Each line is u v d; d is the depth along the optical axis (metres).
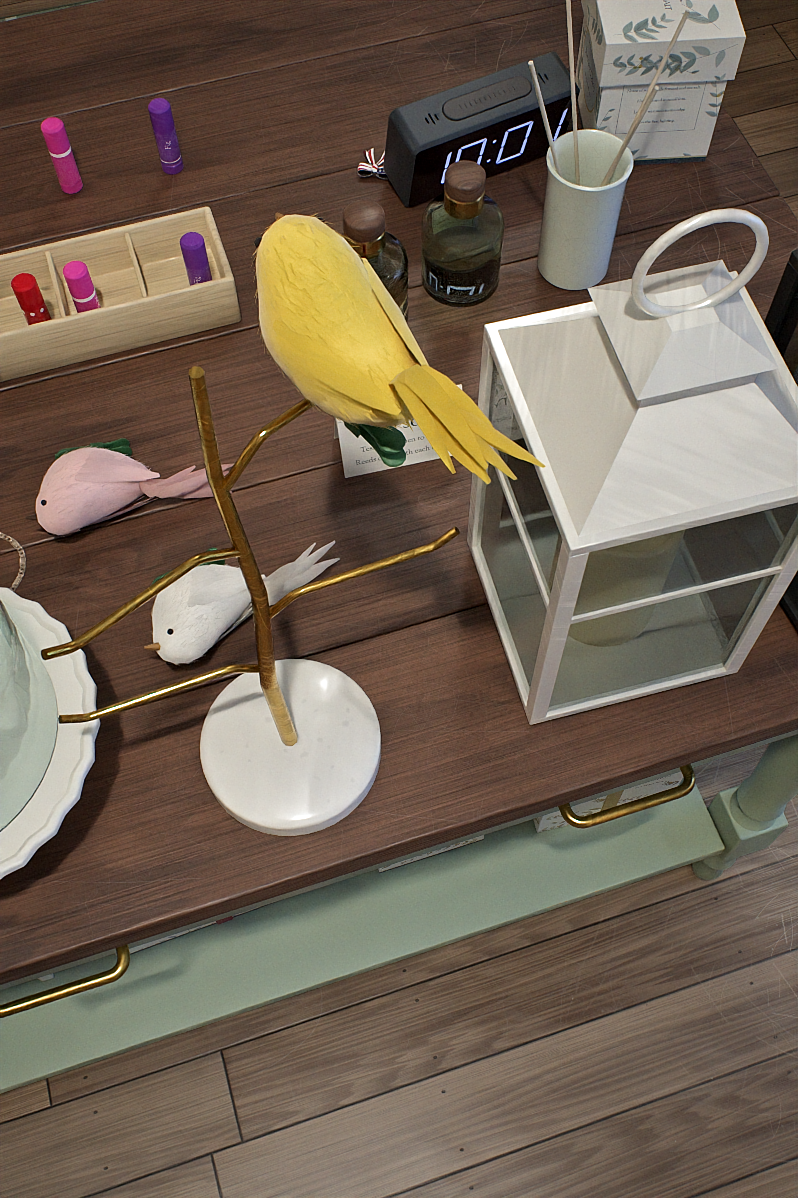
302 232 0.443
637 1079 1.423
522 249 1.005
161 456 0.909
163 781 0.787
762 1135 1.393
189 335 0.964
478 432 0.434
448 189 0.892
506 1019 1.457
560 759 0.792
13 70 1.116
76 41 1.135
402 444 0.493
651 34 0.939
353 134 1.072
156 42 1.133
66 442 0.916
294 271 0.442
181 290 0.921
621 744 0.796
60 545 0.873
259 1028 1.454
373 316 0.453
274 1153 1.389
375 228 0.868
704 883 1.533
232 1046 1.445
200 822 0.773
